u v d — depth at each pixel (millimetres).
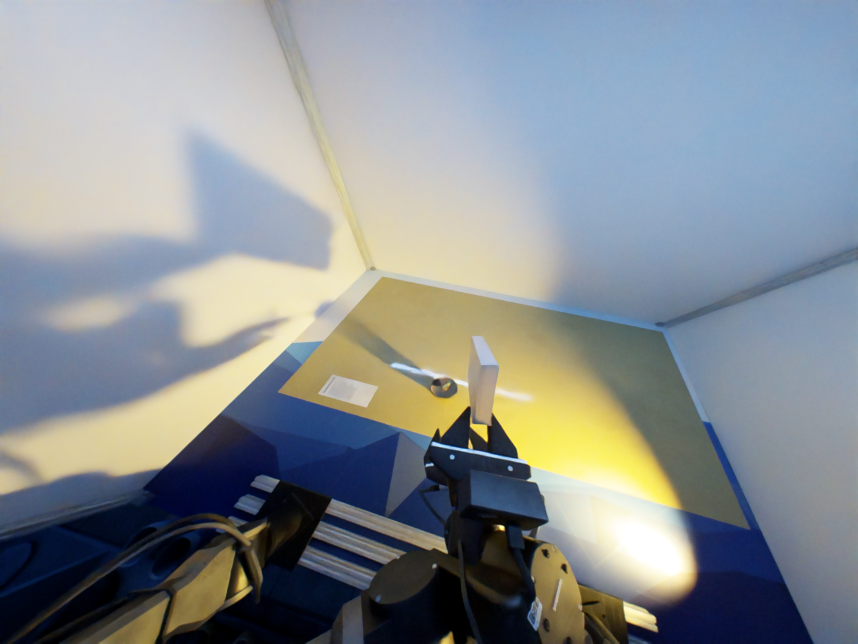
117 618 185
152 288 336
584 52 311
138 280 319
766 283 553
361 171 558
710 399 587
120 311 314
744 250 496
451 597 157
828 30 254
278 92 395
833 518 366
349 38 356
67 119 228
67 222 250
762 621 356
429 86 383
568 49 312
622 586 374
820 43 262
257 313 523
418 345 689
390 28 335
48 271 250
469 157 467
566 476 476
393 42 347
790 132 328
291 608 736
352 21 339
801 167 358
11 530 283
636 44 294
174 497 423
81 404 312
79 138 238
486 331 741
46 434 292
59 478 319
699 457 513
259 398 556
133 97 259
